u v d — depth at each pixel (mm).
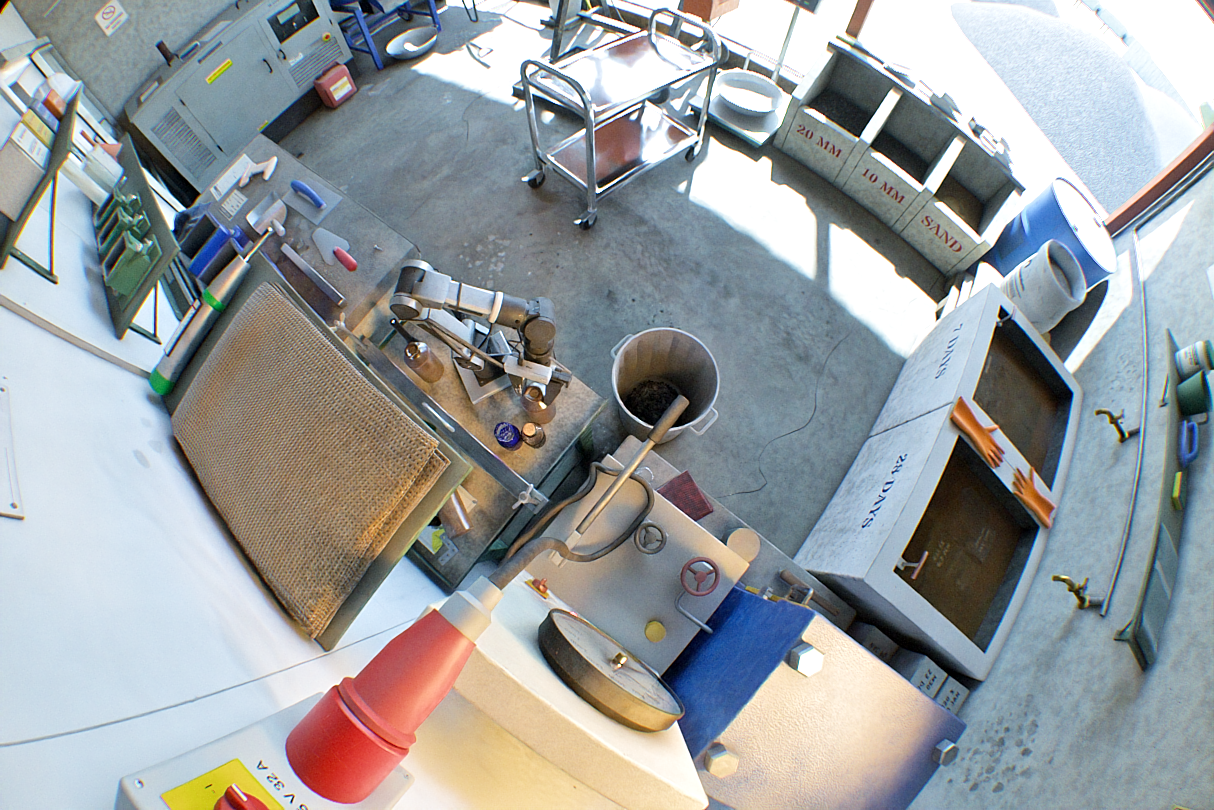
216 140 1868
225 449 504
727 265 2065
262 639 398
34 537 158
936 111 1571
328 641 487
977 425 1249
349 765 225
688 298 2021
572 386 1172
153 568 310
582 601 949
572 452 1681
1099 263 1179
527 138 2256
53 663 112
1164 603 462
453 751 494
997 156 1495
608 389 1922
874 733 563
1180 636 368
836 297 2039
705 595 887
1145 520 699
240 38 1450
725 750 546
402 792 274
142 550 310
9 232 190
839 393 1928
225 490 491
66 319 358
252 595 448
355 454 505
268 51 1708
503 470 1089
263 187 1209
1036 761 616
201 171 1924
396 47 2514
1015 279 1448
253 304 543
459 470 541
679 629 935
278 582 466
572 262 2059
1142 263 1013
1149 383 865
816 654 573
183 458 521
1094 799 335
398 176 2207
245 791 155
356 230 1143
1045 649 879
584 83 1508
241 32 1422
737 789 549
